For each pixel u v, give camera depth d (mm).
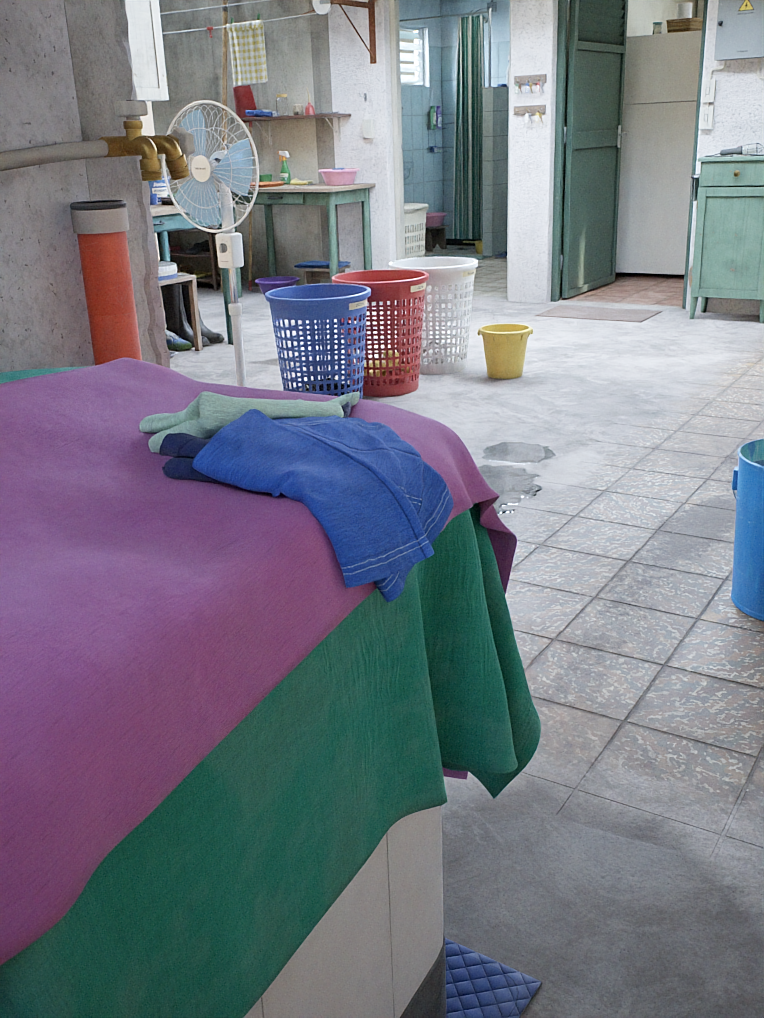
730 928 1467
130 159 1408
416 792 959
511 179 6473
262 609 731
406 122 9396
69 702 587
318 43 6891
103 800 588
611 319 5961
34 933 532
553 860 1614
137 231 1432
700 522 2937
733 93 5644
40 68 1217
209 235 7550
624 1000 1354
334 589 796
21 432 953
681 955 1423
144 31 5098
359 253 7240
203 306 7010
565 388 4475
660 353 5070
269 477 814
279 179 7401
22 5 1183
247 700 706
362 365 4111
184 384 1148
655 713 2002
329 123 6901
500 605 1127
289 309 3914
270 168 7413
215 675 682
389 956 1078
